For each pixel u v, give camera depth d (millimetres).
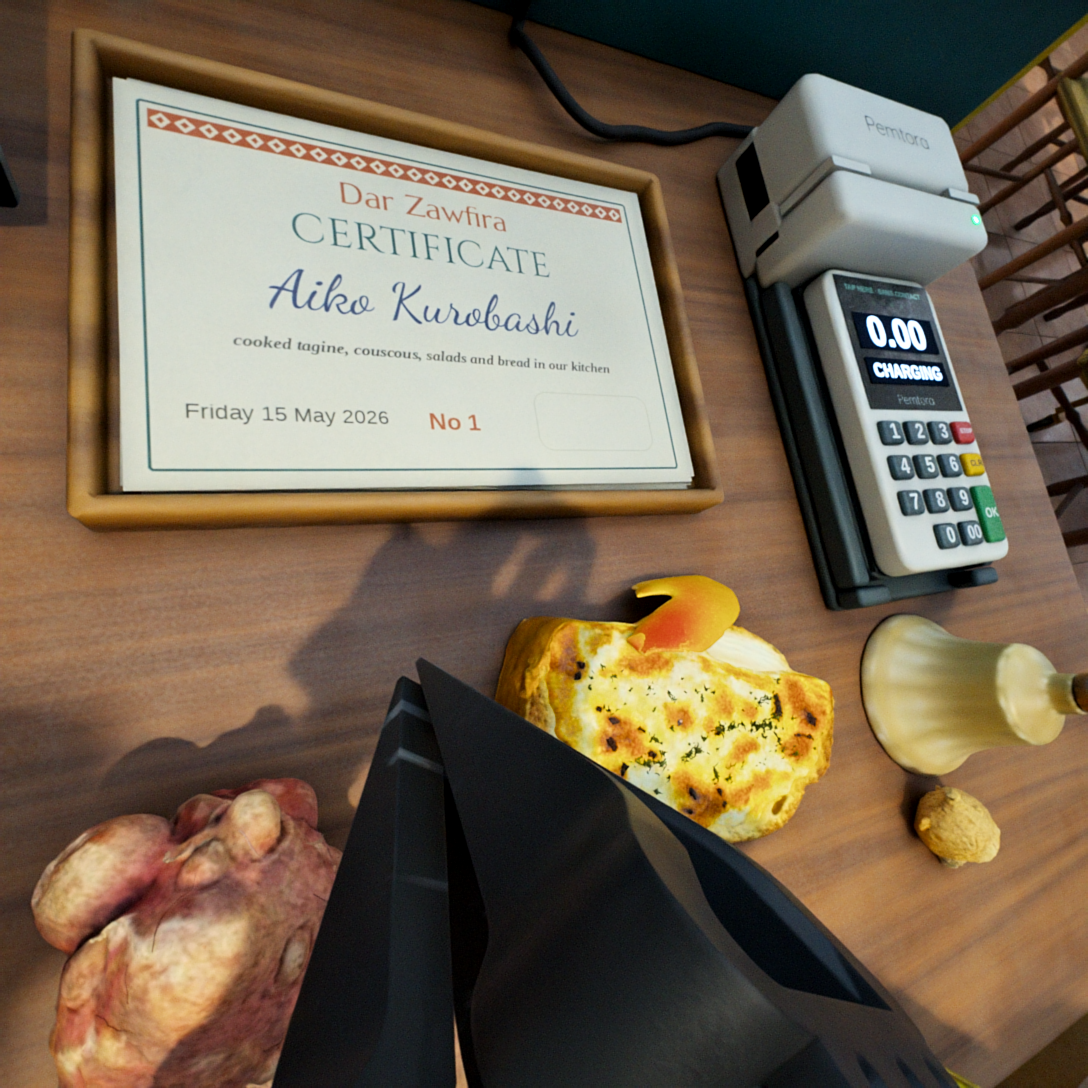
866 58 352
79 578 173
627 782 84
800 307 300
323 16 251
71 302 171
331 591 199
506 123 278
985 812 264
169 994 106
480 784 71
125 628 174
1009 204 2164
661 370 262
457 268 232
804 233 278
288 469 188
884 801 275
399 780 85
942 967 266
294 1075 61
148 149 193
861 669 287
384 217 224
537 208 255
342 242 214
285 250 205
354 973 65
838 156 266
